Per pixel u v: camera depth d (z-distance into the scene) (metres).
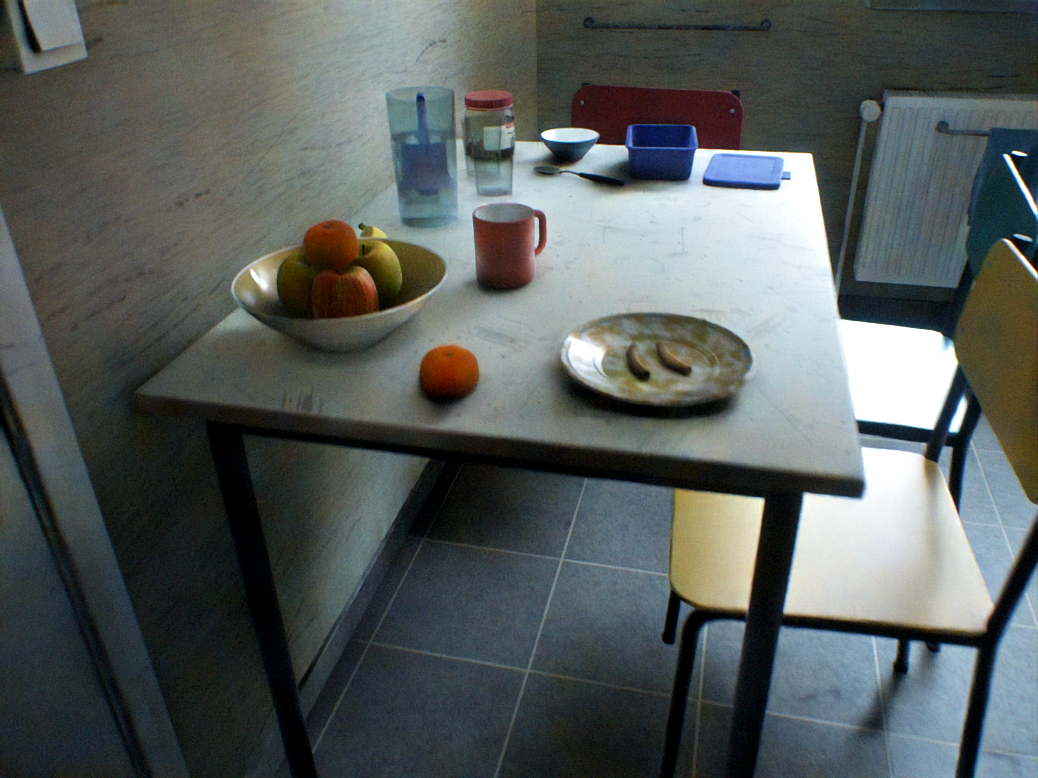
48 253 0.810
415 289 1.054
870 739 1.390
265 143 1.165
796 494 0.847
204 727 1.161
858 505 1.195
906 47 2.357
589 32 2.536
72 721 0.908
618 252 1.256
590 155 1.712
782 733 1.405
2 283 0.744
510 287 1.142
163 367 0.999
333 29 1.321
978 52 2.321
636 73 2.561
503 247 1.113
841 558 1.102
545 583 1.722
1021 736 1.386
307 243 0.971
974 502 1.914
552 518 1.899
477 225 1.116
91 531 0.886
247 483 1.038
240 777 1.270
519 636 1.602
